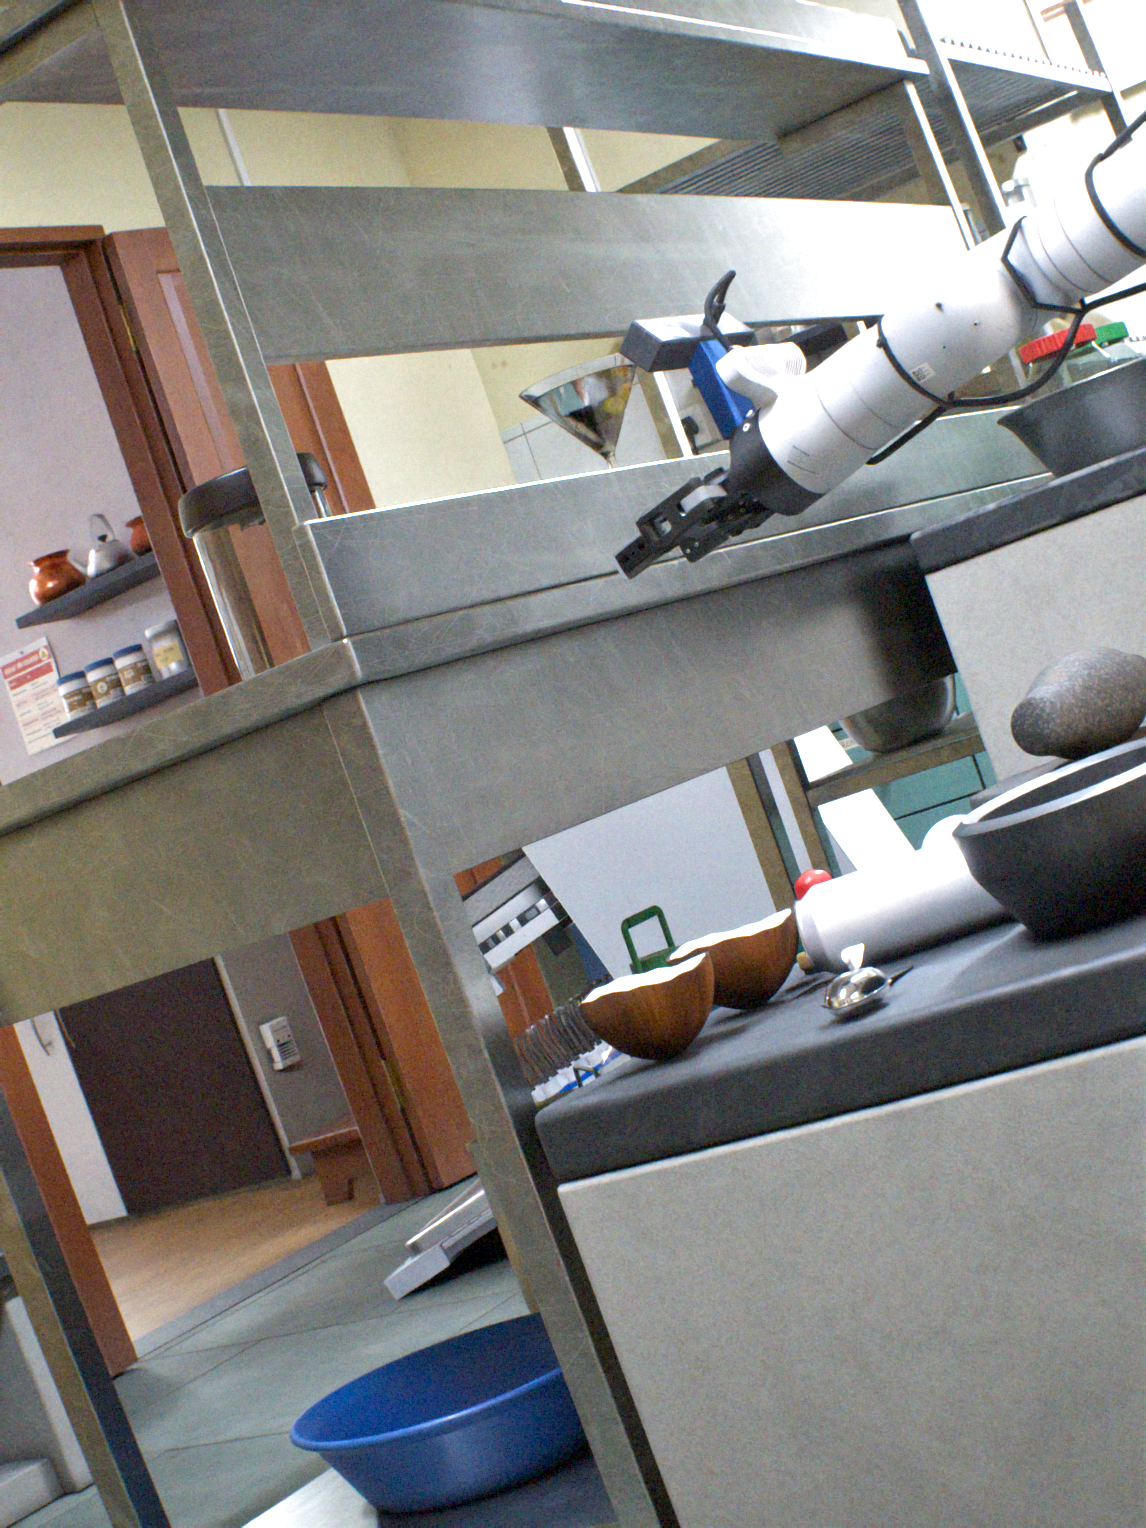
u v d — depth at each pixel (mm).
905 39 5258
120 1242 5971
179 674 6468
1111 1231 1406
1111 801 1460
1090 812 1456
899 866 1706
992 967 1505
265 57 1936
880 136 3336
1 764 7174
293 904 1747
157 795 1794
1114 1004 1381
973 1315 1462
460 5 1981
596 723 1889
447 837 1696
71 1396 1918
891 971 1664
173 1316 4595
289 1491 2973
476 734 1758
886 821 4296
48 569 6729
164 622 6751
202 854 1782
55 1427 3335
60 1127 6379
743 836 3823
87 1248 4173
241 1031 6013
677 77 2454
